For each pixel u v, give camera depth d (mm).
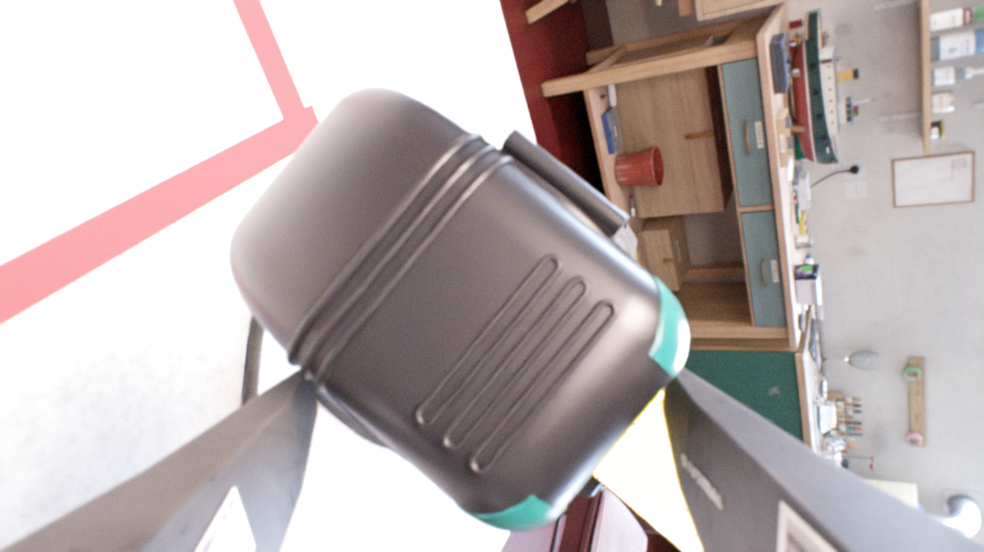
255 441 99
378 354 98
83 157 259
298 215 105
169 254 289
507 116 551
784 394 2736
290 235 104
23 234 240
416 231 98
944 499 3308
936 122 2447
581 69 2927
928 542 73
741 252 3167
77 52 259
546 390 95
